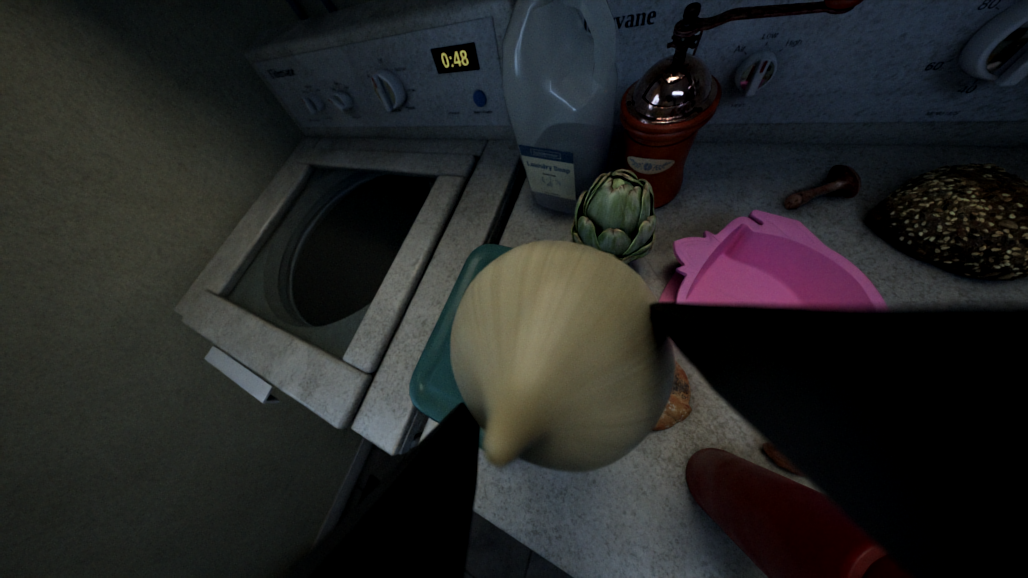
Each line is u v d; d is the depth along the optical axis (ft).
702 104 0.748
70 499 1.717
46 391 1.557
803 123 0.992
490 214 1.350
